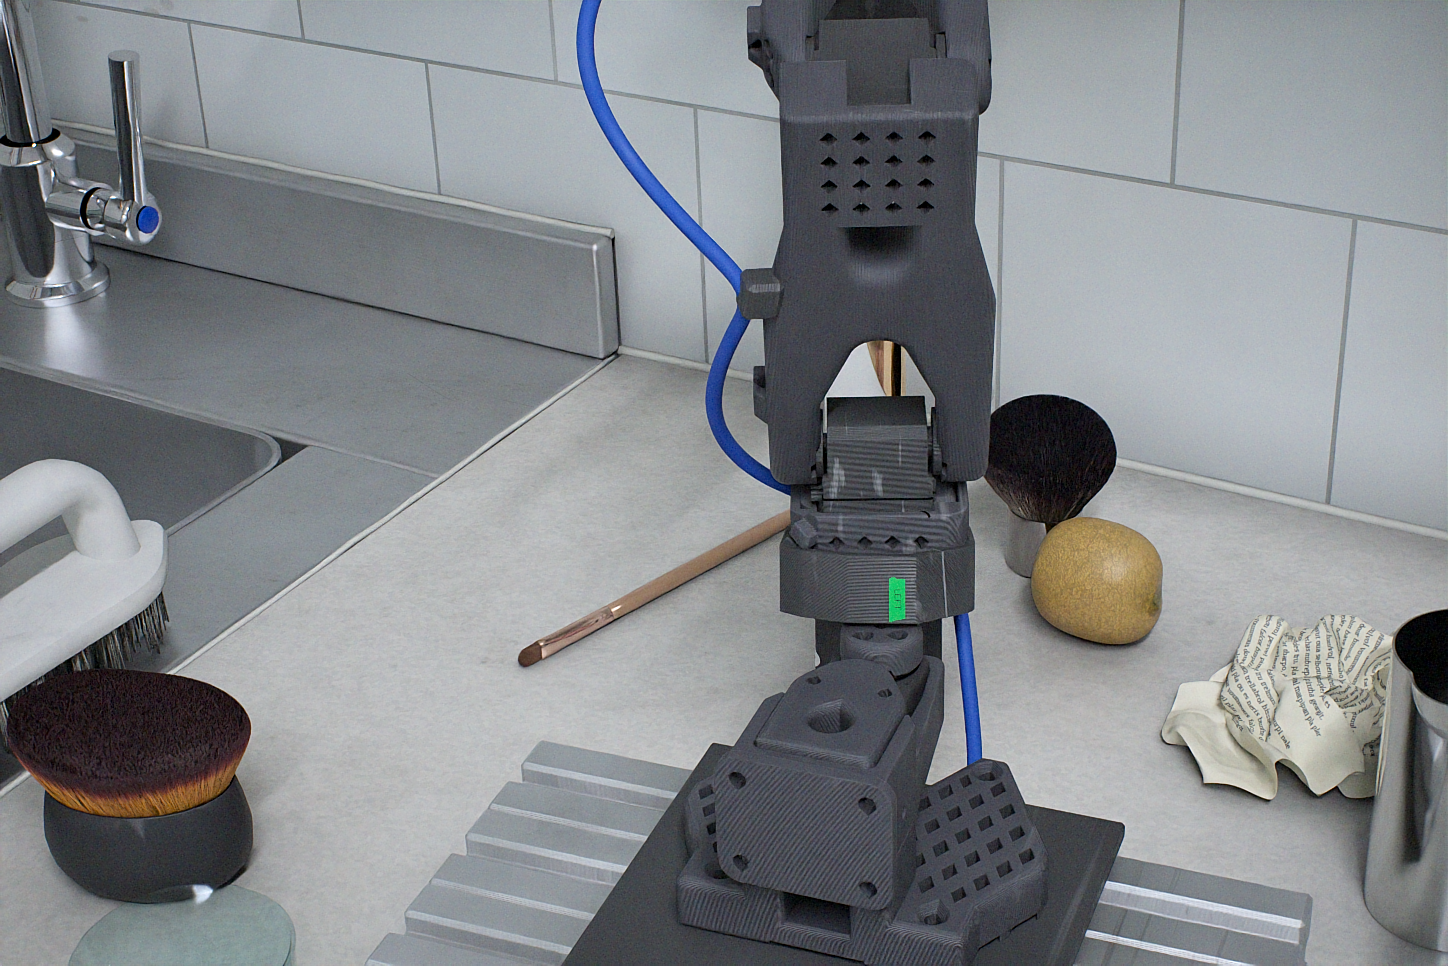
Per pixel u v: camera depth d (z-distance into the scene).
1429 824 0.716
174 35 1.204
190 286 1.227
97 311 1.203
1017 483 0.906
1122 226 0.971
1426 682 0.743
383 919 0.768
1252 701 0.830
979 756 0.733
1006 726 0.851
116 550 0.904
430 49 1.121
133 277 1.240
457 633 0.920
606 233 1.110
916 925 0.657
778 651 0.900
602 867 0.725
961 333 0.642
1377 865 0.742
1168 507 0.986
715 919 0.680
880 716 0.651
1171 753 0.833
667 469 1.032
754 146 1.049
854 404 0.691
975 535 0.972
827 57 0.613
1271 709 0.827
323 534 0.993
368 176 1.177
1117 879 0.709
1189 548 0.956
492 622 0.926
